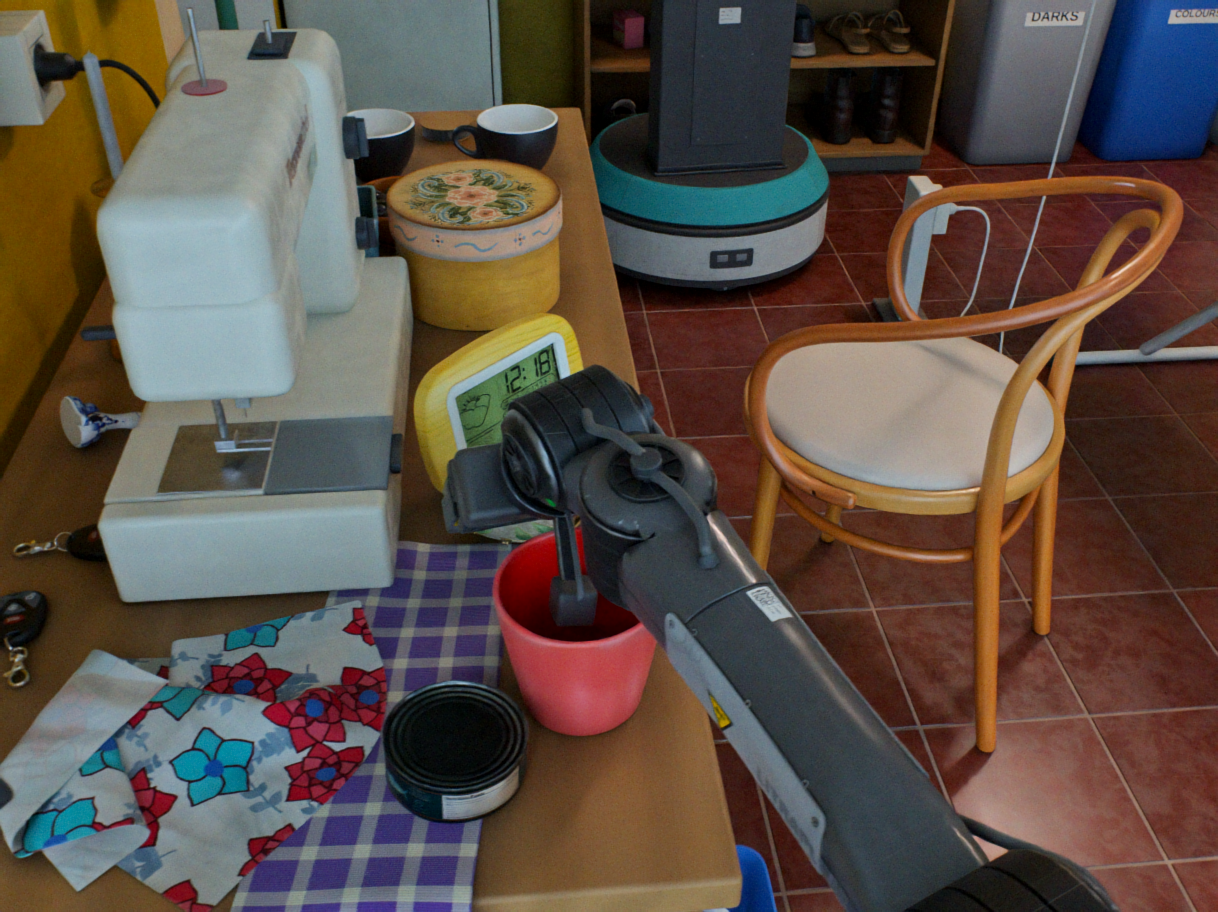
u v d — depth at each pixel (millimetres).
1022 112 3397
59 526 922
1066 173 3447
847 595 2000
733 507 2187
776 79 2661
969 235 3111
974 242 3078
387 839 695
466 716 730
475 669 803
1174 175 3444
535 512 726
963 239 3091
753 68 2635
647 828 705
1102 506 2201
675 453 611
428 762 699
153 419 905
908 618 1957
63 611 847
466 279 1134
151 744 733
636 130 2964
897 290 1854
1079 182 1622
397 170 1436
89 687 760
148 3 1633
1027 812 1650
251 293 737
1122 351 2591
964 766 1713
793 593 2002
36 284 1191
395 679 796
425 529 924
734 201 2690
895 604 1983
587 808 716
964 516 2173
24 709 773
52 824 690
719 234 2696
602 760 745
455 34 2702
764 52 2620
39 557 893
